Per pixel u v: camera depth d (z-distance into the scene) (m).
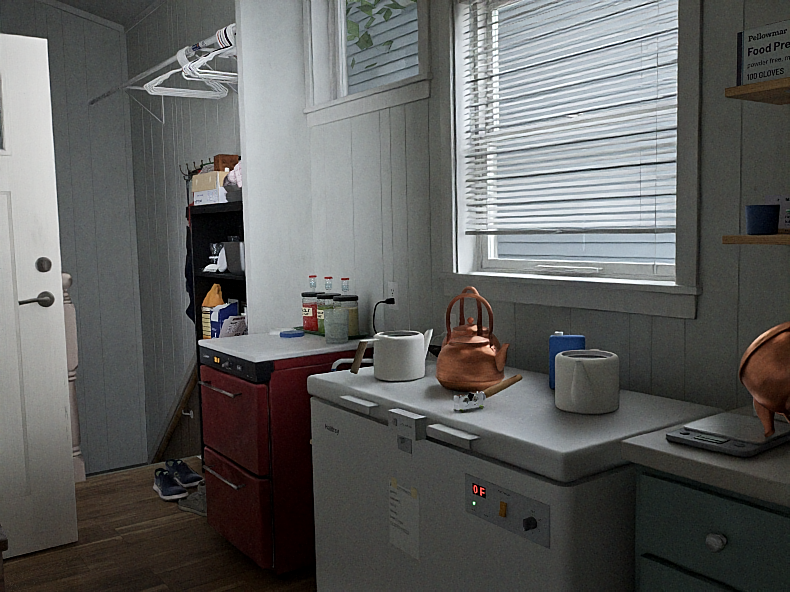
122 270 5.785
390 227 3.023
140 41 5.418
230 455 2.914
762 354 1.354
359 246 3.222
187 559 3.023
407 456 1.899
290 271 3.496
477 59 2.665
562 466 1.468
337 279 3.391
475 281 2.608
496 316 2.549
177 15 4.782
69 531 3.179
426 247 2.839
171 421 5.452
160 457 5.516
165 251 5.295
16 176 2.980
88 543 3.201
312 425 2.303
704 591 1.378
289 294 3.501
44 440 3.100
